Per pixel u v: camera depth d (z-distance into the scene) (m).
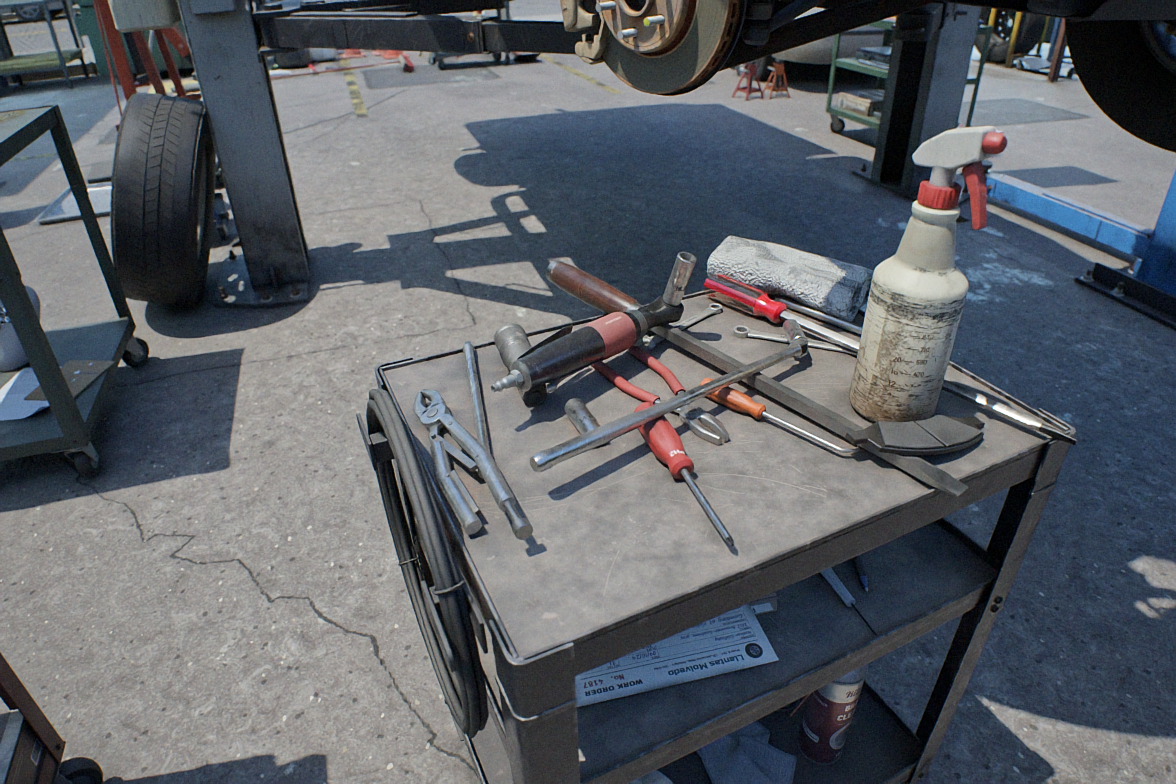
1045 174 4.071
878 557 0.882
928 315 0.675
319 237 3.392
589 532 0.631
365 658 1.422
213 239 3.412
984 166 3.633
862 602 0.824
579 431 0.741
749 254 1.011
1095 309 2.633
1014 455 0.700
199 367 2.396
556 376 0.764
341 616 1.512
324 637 1.466
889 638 0.774
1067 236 3.254
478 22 2.013
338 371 2.355
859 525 0.630
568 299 2.770
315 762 1.238
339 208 3.741
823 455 0.715
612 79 6.718
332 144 4.891
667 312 0.881
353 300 2.804
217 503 1.818
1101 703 1.292
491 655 0.774
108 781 1.203
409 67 7.284
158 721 1.303
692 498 0.666
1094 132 4.927
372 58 8.281
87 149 5.060
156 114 2.390
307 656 1.427
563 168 4.257
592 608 0.561
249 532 1.728
